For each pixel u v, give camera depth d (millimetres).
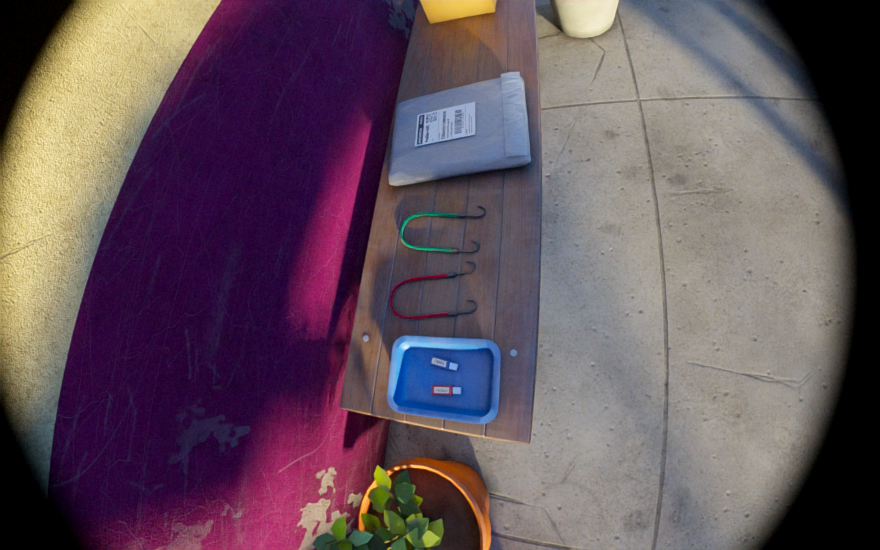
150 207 432
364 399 702
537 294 634
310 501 743
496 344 634
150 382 429
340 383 869
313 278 773
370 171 995
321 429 793
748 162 907
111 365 379
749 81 966
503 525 892
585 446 881
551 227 1116
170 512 432
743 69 986
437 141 773
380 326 741
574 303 1015
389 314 742
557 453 904
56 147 307
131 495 381
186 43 454
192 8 451
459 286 700
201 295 514
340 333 870
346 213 889
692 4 1143
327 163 809
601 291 994
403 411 632
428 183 810
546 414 949
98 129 353
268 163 639
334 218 842
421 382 664
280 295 678
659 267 945
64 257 327
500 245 693
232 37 532
